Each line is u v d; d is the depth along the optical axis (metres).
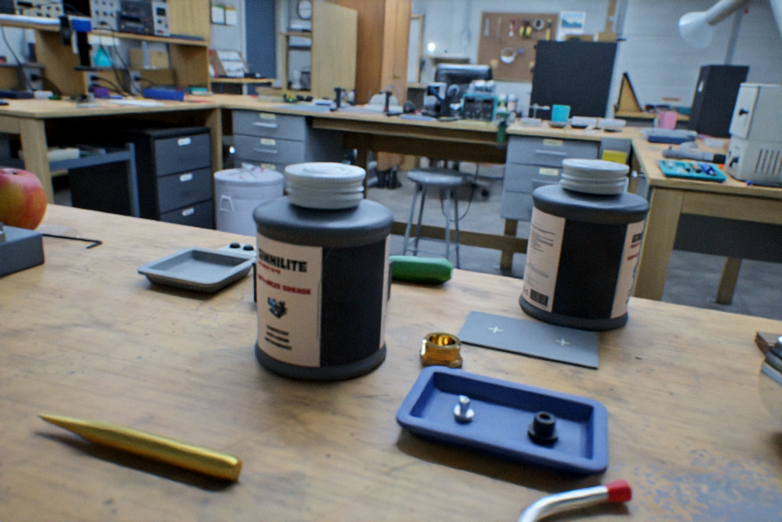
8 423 0.314
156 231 0.661
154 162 2.719
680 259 3.901
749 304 3.167
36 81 2.756
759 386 0.342
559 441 0.320
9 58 4.628
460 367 0.399
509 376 0.391
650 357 0.431
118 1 5.529
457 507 0.271
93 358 0.383
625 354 0.433
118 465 0.286
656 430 0.342
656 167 1.696
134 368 0.373
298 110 2.958
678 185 1.494
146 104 2.601
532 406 0.347
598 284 0.456
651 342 0.456
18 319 0.431
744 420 0.358
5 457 0.288
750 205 1.460
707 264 3.827
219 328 0.435
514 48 7.544
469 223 4.502
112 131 2.734
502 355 0.419
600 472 0.284
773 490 0.299
